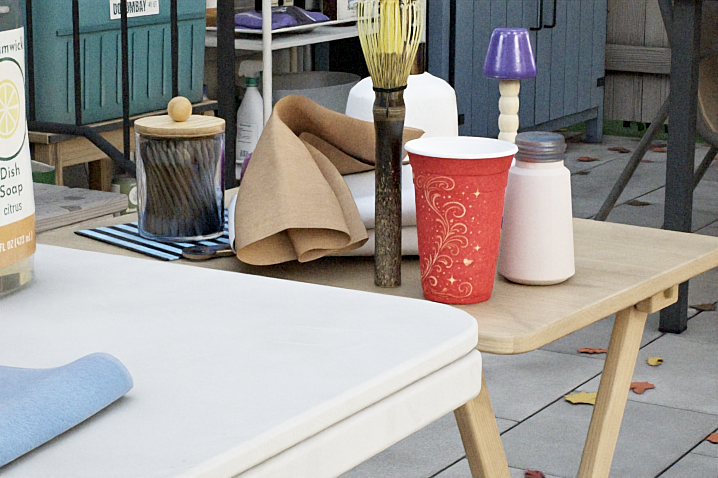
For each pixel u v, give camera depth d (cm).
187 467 70.8
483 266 125.5
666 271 136.4
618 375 144.0
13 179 96.6
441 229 124.4
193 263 137.9
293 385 81.7
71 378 76.8
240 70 444.5
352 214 133.5
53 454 72.2
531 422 312.9
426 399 87.5
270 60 426.3
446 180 123.1
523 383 335.7
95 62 379.5
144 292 98.6
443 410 89.4
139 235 146.8
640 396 328.1
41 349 87.3
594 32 593.3
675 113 361.9
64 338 89.3
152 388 81.1
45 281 100.9
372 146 138.0
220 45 306.3
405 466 290.1
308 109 136.3
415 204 126.6
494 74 148.4
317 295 98.2
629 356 145.2
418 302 96.8
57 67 369.0
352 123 136.3
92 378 77.4
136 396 79.9
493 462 132.0
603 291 129.8
